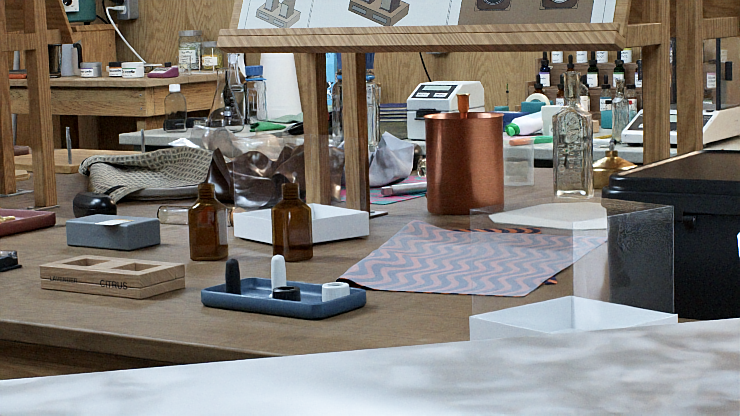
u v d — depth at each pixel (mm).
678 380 651
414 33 1476
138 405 638
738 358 686
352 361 703
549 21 1416
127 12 5278
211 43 5029
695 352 699
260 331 1204
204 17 5162
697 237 1186
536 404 621
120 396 654
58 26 2161
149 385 671
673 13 1664
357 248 1579
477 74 4622
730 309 1180
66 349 1260
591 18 1394
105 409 634
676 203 1187
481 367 684
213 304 1297
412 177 2152
